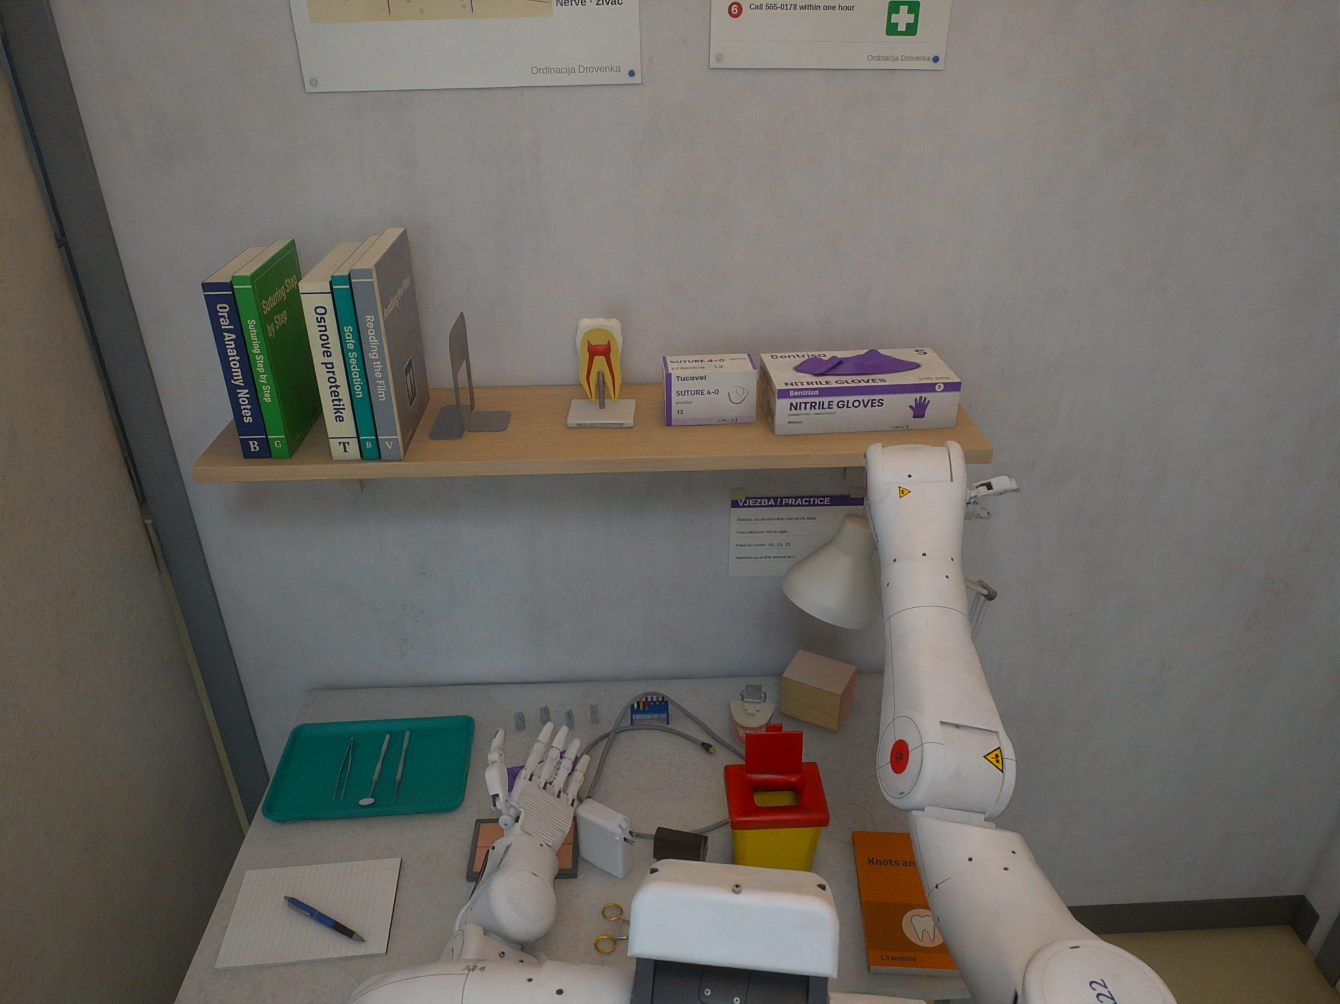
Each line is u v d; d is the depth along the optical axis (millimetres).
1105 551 1574
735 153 1248
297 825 1381
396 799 1419
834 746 1513
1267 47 1207
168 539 1485
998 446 1472
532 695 1625
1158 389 1435
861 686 1638
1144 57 1208
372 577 1545
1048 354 1401
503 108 1210
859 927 1228
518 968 626
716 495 1495
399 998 608
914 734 819
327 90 1189
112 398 3546
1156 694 1731
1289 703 1756
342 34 1159
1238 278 1355
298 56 1172
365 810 1379
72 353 1276
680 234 1296
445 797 1421
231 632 1587
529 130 1224
